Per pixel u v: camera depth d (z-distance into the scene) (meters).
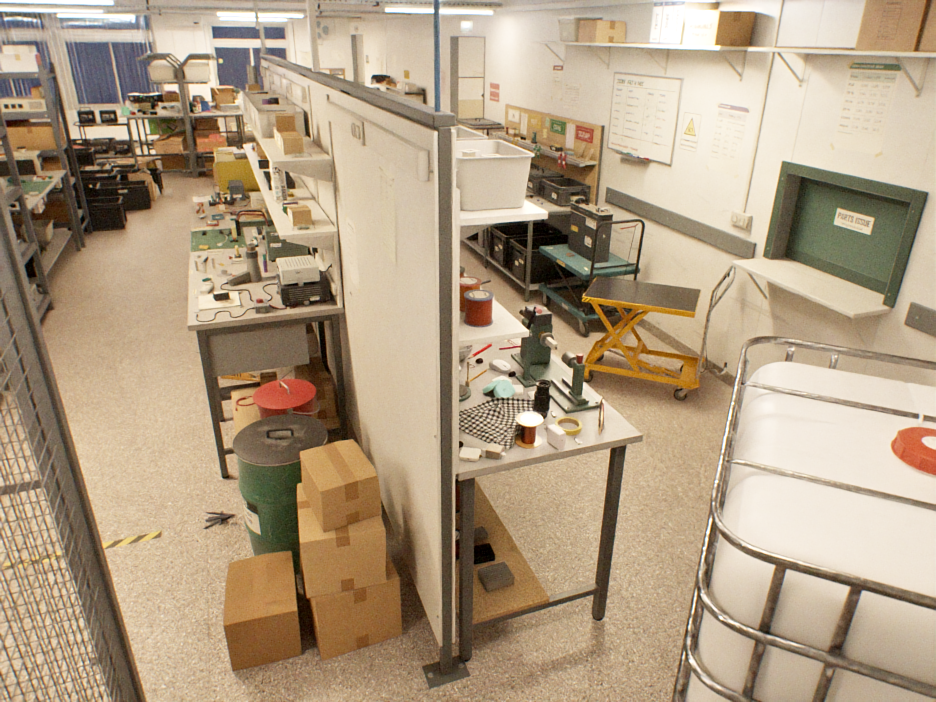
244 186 5.941
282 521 2.794
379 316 2.626
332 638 2.522
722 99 4.323
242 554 3.065
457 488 2.994
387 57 11.917
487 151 2.116
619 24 5.125
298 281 3.391
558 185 6.319
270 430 2.812
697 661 1.683
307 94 3.563
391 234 2.238
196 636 2.646
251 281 3.744
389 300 2.415
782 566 1.410
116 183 9.018
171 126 11.040
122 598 2.818
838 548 1.484
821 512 1.589
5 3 8.275
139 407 4.249
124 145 12.126
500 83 7.527
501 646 2.621
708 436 4.026
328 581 2.435
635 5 5.039
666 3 4.286
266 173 4.364
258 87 5.277
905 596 1.314
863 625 1.421
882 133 3.324
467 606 2.438
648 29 4.933
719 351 4.684
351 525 2.421
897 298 3.370
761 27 3.945
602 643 2.641
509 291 6.267
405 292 2.173
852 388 2.158
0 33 12.482
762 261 4.082
